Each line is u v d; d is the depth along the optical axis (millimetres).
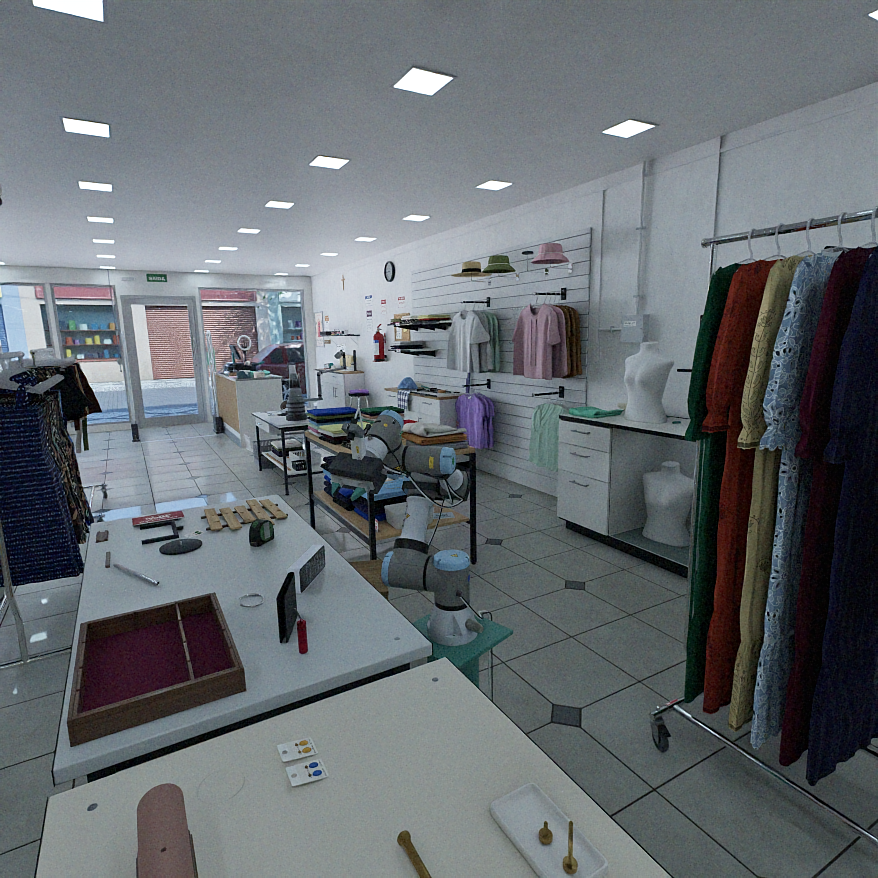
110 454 7119
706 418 1621
